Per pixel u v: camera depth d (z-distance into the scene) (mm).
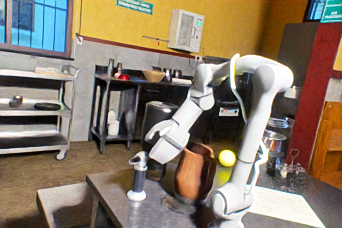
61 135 3105
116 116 3687
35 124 3167
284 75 659
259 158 1320
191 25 3921
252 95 5128
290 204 1041
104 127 3107
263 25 4917
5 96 2959
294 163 1957
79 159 2943
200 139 4349
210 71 821
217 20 4310
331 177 1940
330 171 2056
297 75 3887
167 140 838
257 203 1002
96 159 3001
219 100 4080
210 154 907
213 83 843
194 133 3905
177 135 855
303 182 1277
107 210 846
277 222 906
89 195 1436
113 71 3350
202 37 4217
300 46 3873
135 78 3475
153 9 3664
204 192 882
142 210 844
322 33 1838
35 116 3149
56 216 1245
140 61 3709
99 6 3278
